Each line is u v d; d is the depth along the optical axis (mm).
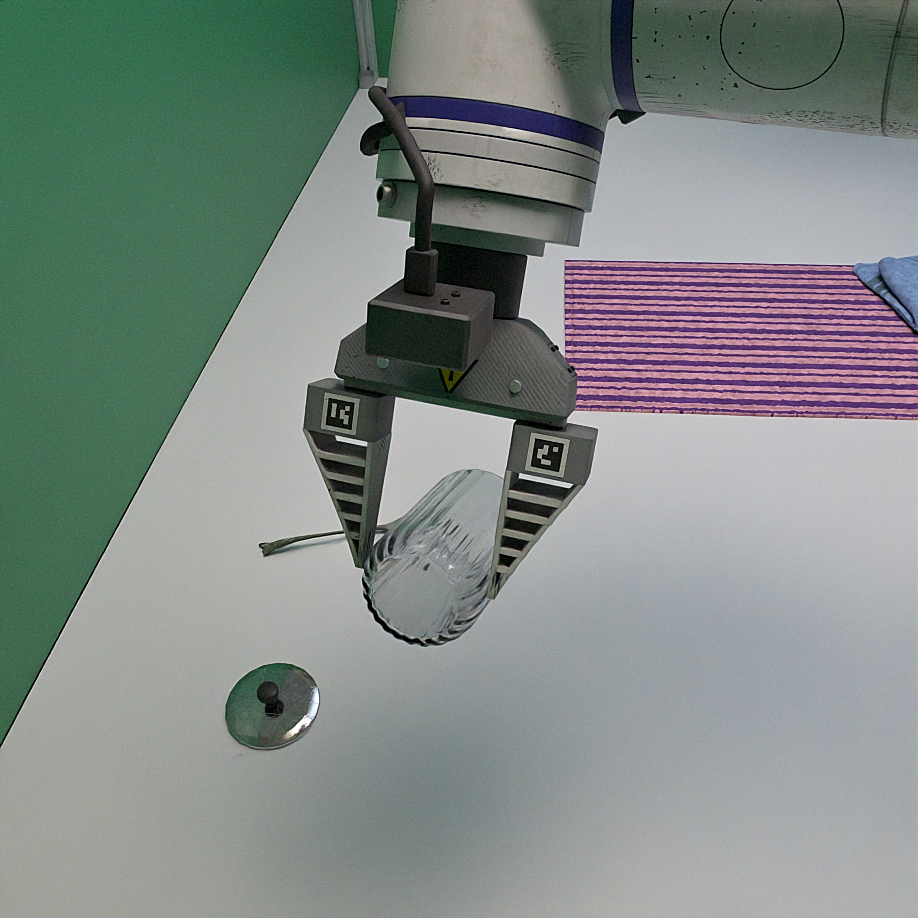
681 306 1166
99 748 747
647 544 884
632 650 796
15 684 769
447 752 733
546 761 723
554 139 354
